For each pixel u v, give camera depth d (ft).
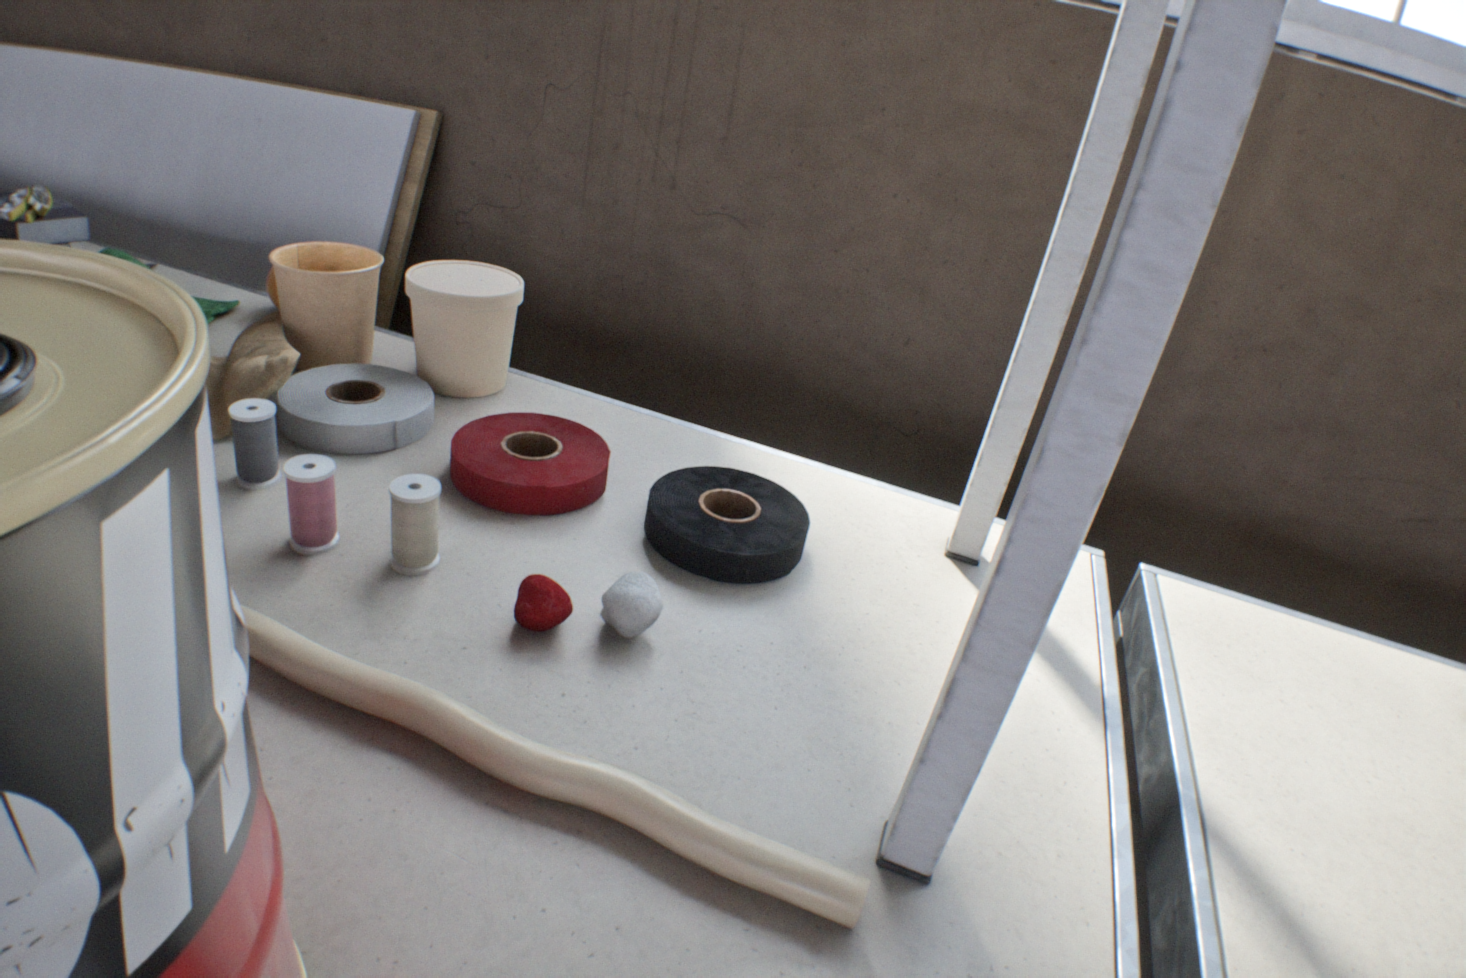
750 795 1.343
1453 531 3.502
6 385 0.466
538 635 1.600
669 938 1.101
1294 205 3.289
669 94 4.036
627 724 1.436
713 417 4.628
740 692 1.551
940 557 2.095
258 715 1.310
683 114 4.050
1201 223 0.792
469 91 4.391
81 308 0.624
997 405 1.922
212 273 4.808
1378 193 3.152
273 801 1.176
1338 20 3.386
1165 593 2.111
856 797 1.373
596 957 1.059
